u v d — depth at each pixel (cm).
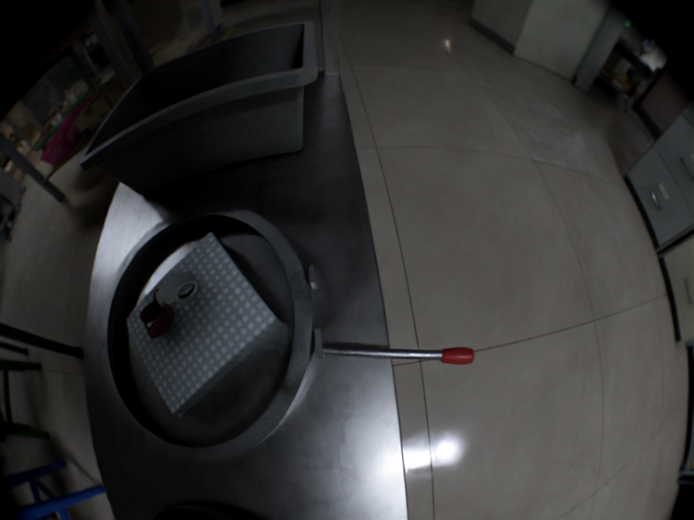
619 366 54.7
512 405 53.8
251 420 29.0
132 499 23.8
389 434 28.8
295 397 27.2
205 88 39.2
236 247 34.9
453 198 68.3
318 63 91.3
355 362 31.0
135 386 29.4
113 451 26.0
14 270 65.8
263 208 36.5
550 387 54.5
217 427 28.6
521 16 75.3
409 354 29.4
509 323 59.1
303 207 36.5
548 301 60.7
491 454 50.8
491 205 68.2
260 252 34.7
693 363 50.4
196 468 26.8
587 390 53.6
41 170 95.4
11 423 25.1
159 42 62.6
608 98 129.8
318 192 37.2
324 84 46.0
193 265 30.7
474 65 97.6
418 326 59.1
